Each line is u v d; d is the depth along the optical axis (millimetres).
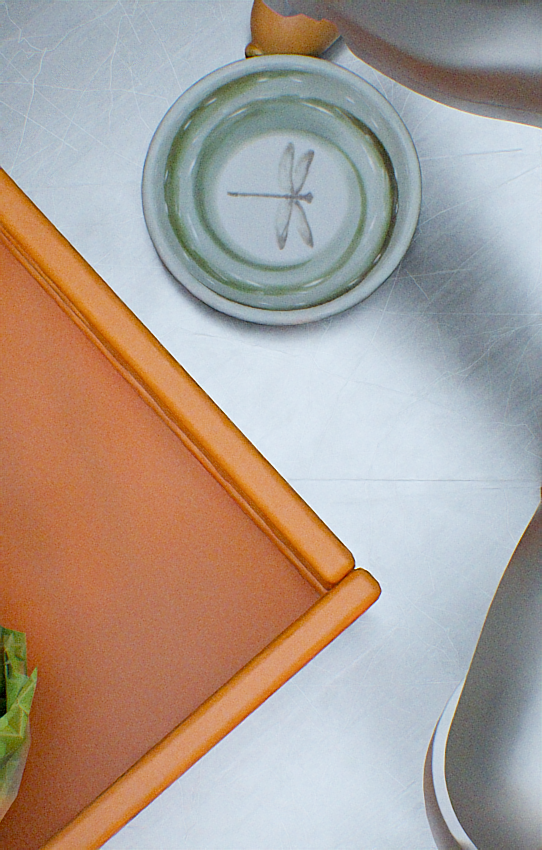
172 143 689
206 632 671
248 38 713
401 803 678
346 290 681
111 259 703
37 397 683
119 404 682
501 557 688
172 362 538
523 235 702
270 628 671
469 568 687
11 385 683
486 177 705
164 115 710
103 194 706
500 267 700
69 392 683
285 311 677
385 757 680
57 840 523
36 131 710
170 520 676
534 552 476
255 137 699
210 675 670
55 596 674
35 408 682
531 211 703
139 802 524
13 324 686
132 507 677
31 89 712
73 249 544
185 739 525
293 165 698
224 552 675
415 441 693
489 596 686
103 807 523
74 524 677
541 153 705
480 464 692
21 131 710
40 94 711
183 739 525
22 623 673
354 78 686
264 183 697
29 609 673
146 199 682
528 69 471
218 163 698
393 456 693
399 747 680
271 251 694
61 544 676
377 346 698
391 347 698
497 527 689
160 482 678
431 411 694
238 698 526
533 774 469
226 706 526
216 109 695
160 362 538
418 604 686
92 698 669
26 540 676
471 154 706
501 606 479
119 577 674
